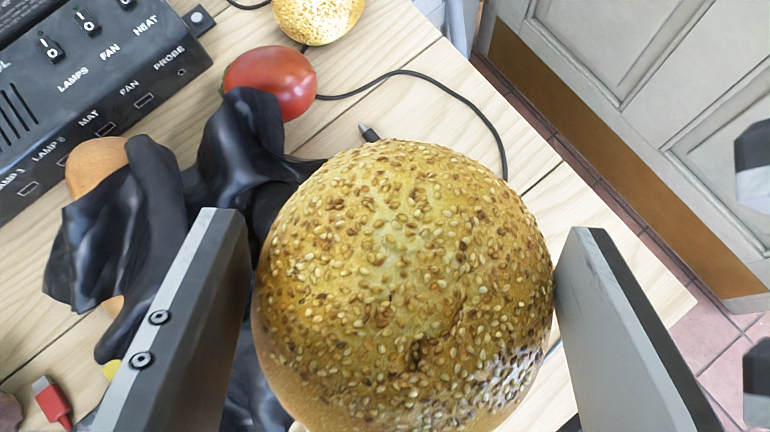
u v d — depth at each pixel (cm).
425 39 42.5
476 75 41.6
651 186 113.1
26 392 38.2
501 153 39.9
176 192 30.0
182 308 8.8
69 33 38.3
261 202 35.7
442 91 41.5
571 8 97.1
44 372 38.5
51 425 37.6
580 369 11.0
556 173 39.6
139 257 32.0
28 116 37.1
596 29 95.4
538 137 40.3
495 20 120.0
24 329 39.2
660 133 98.8
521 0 106.7
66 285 35.4
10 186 38.0
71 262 31.5
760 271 101.2
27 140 36.7
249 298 37.5
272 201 35.7
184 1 44.4
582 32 99.2
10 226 41.0
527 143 40.2
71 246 31.1
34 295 39.7
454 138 40.6
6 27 41.1
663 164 104.5
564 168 39.7
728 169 91.3
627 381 9.0
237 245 10.9
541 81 121.5
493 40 127.0
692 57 80.0
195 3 44.3
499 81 136.4
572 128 124.3
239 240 11.1
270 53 35.6
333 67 42.4
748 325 120.9
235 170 33.8
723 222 100.8
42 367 38.5
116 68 37.5
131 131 42.1
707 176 97.2
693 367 119.4
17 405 36.7
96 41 38.1
